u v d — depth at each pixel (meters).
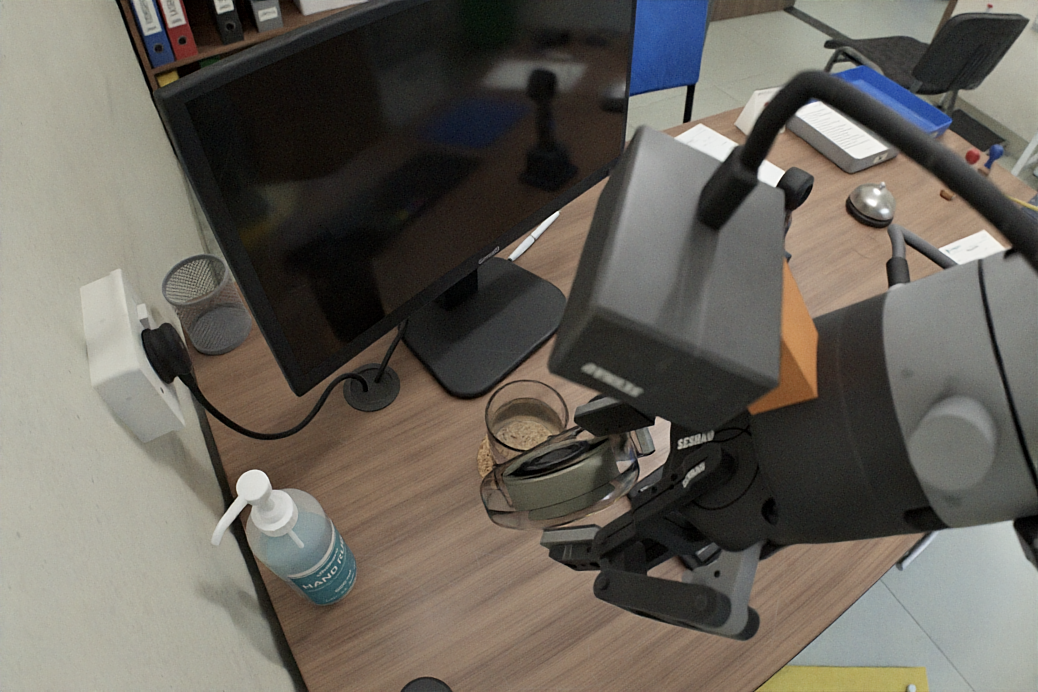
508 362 0.713
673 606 0.189
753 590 0.570
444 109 0.503
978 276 0.142
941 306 0.143
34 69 0.464
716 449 0.204
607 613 0.553
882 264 0.879
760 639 0.539
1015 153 2.563
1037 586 1.284
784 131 1.096
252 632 0.474
